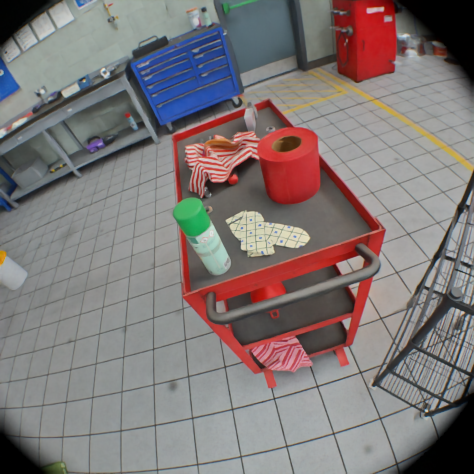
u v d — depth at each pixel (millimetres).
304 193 607
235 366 1226
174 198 2274
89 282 1922
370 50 2396
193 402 1173
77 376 1436
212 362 1271
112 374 1384
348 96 2521
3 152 2779
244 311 449
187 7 2560
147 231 2095
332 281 433
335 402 1001
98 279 1912
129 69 2837
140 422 1175
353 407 968
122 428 1177
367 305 1212
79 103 2606
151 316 1557
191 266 604
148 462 1046
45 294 1998
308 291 436
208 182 801
